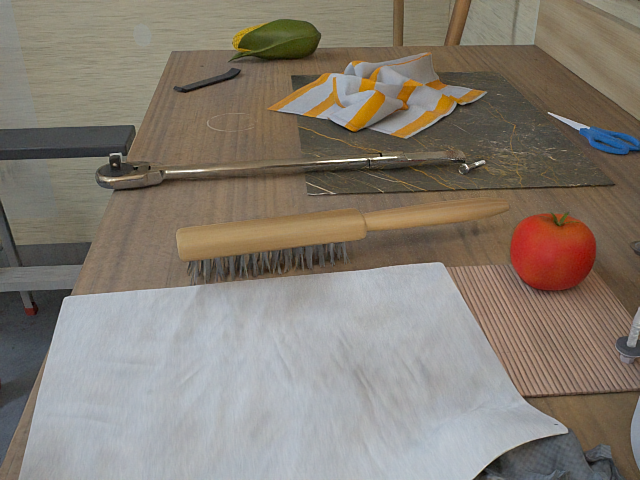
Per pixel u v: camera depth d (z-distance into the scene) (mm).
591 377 452
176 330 500
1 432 1610
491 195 695
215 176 720
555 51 1129
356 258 589
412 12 1835
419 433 410
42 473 385
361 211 664
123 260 586
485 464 348
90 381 450
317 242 560
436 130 845
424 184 711
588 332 494
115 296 537
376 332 496
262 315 514
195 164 715
